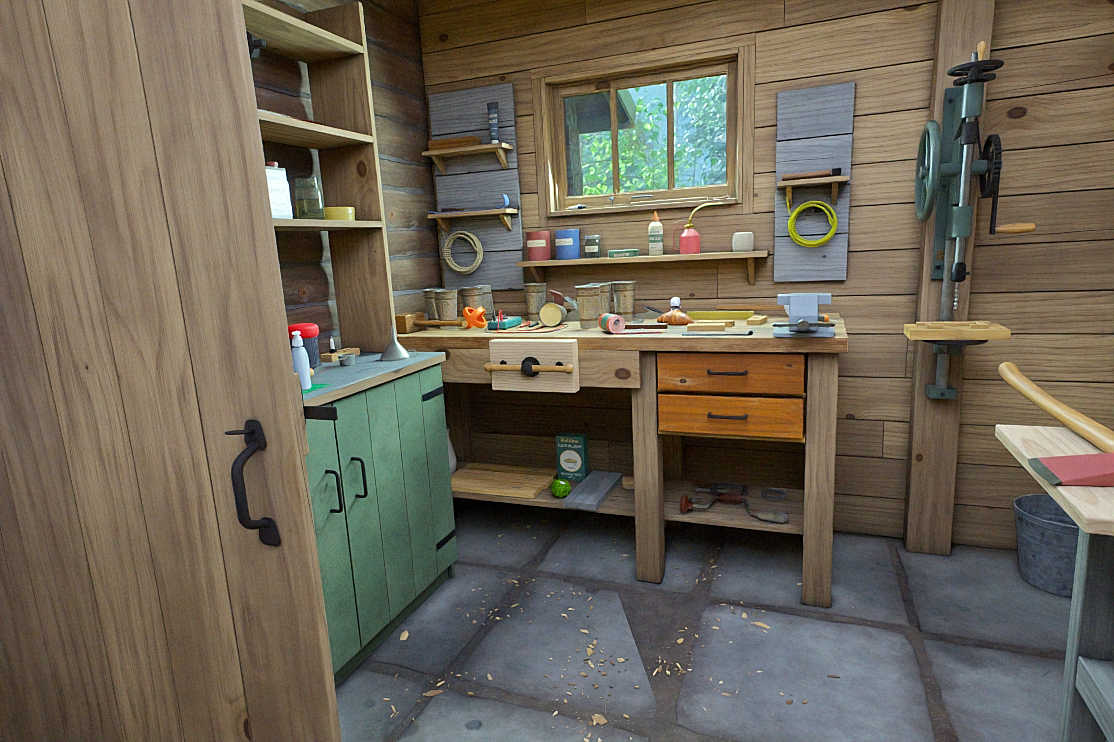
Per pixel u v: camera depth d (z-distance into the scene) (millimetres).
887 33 2192
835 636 1925
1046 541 2062
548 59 2614
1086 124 2056
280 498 898
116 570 1034
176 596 1003
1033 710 1608
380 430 1910
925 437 2299
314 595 918
